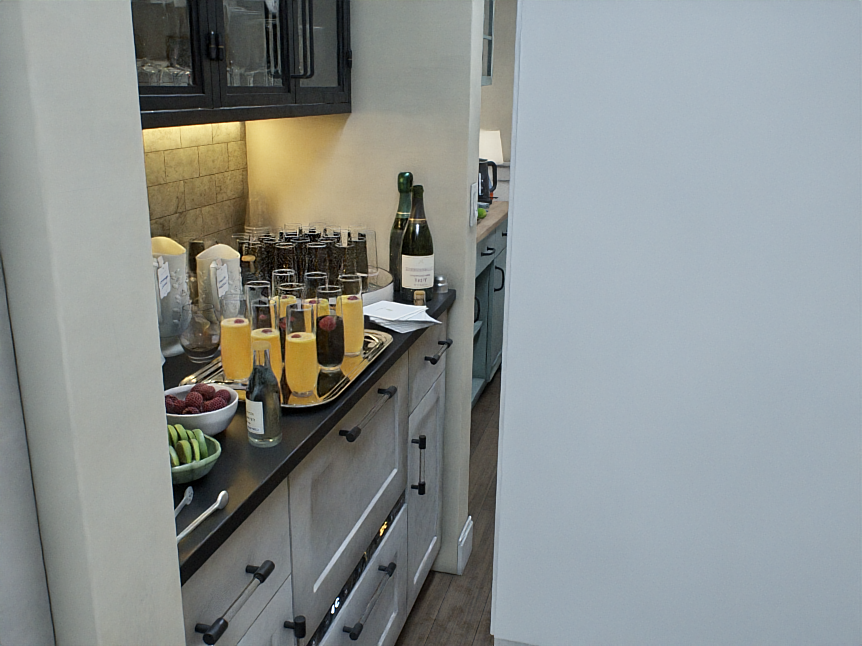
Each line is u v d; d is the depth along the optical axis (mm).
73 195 681
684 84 856
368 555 1775
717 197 879
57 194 662
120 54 724
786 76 830
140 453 809
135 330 783
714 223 887
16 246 671
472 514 2876
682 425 959
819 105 830
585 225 923
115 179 733
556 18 870
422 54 2109
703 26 837
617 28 858
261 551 1223
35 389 708
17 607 728
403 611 2102
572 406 987
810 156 845
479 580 2493
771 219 871
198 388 1325
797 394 916
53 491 735
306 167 2281
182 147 1995
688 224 894
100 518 756
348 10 2113
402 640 2219
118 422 769
